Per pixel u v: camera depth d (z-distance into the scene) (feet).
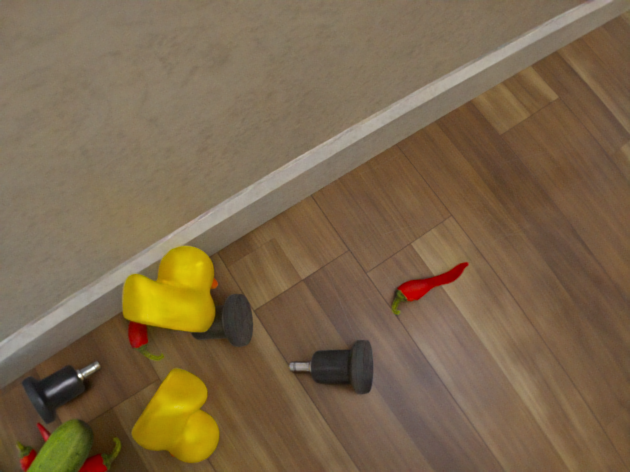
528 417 1.593
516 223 1.825
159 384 1.604
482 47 1.676
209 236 1.593
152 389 1.598
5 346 1.362
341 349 1.661
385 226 1.807
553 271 1.766
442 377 1.636
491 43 1.691
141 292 1.309
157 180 1.184
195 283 1.424
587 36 2.161
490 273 1.759
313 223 1.803
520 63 1.967
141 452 1.527
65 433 1.359
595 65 2.101
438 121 1.958
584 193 1.876
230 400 1.596
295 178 1.612
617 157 1.939
